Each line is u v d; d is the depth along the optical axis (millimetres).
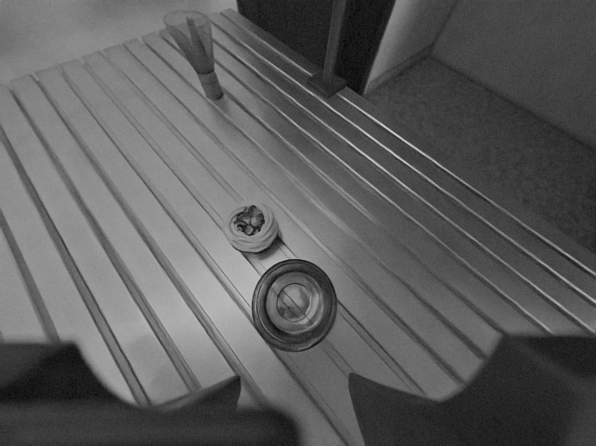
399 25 1293
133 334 207
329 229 267
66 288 221
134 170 288
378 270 248
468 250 266
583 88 1387
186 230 267
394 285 242
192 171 292
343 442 183
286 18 990
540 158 1440
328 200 285
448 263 257
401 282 256
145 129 319
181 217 262
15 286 218
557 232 285
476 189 308
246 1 637
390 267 252
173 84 365
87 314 212
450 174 320
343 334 218
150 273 232
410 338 220
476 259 262
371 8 1144
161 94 353
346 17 1238
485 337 225
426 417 53
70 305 214
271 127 336
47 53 460
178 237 251
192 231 255
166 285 228
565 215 1252
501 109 1640
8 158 283
